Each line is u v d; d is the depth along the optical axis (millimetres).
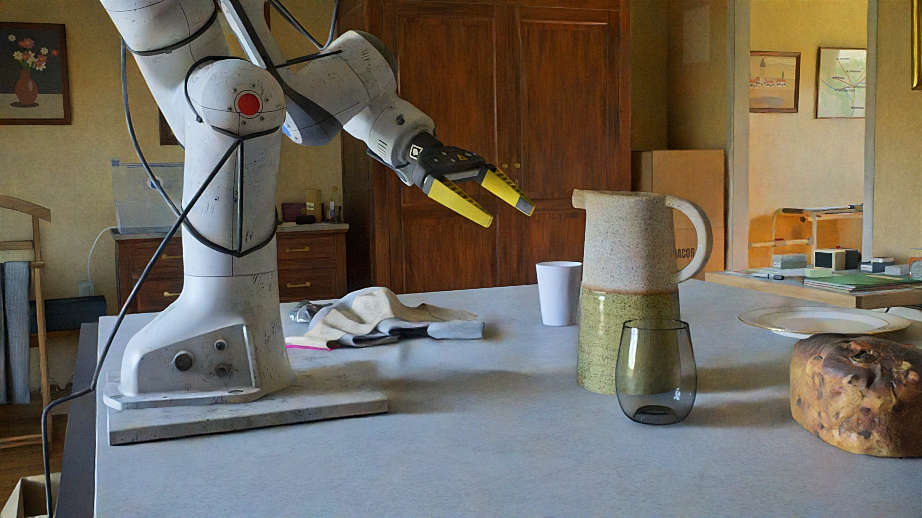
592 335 1130
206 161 1036
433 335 1495
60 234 4357
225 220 1066
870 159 4163
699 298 1869
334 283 4399
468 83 4468
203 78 1007
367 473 852
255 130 1007
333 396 1071
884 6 4058
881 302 3095
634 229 1100
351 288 4784
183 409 1028
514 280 4649
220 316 1073
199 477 851
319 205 4447
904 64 3978
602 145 4786
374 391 1091
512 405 1079
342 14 4641
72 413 1097
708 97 5219
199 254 1077
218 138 1004
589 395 1118
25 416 4353
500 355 1360
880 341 921
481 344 1445
